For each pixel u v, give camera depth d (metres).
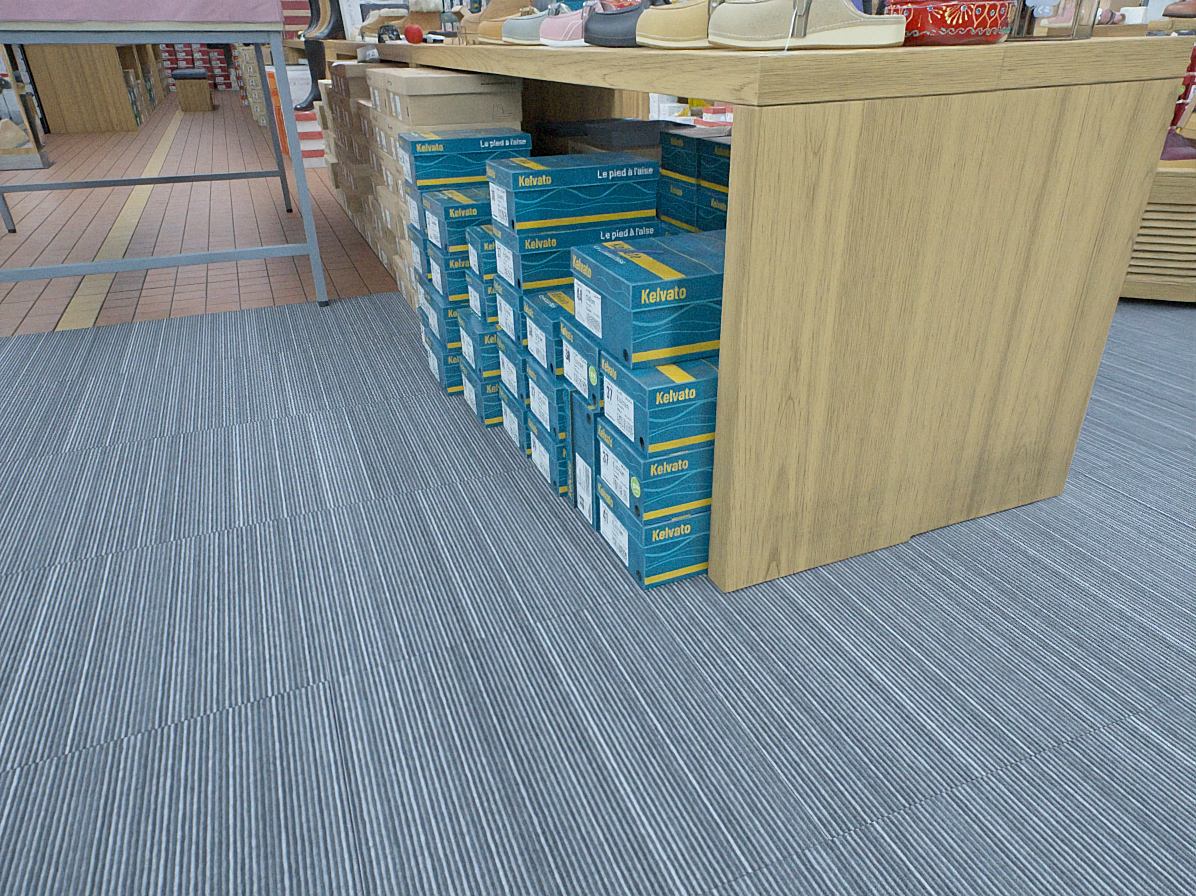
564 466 1.605
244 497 1.654
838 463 1.314
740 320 1.127
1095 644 1.224
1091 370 1.480
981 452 1.458
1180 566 1.396
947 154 1.142
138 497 1.661
